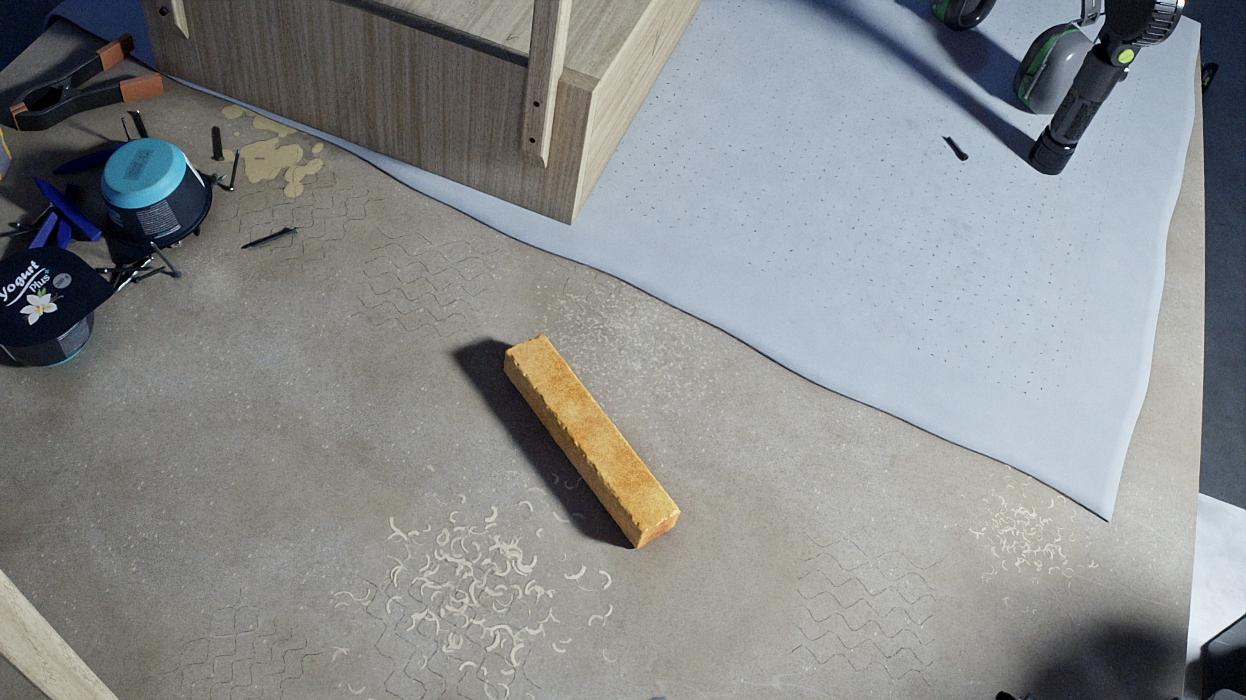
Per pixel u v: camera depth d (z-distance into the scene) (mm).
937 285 1057
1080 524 920
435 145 1015
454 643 784
